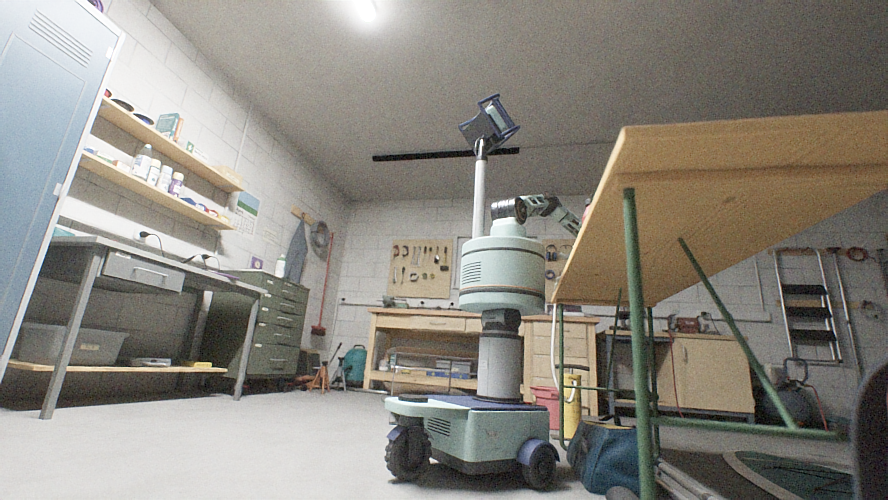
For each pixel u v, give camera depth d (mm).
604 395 3967
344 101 3283
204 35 2691
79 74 1681
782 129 551
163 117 2497
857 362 3472
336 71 2942
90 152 2013
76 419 1532
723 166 650
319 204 4573
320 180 4588
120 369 1902
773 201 755
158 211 2540
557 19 2354
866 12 2126
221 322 2865
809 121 545
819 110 2913
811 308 3667
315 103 3340
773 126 555
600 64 2668
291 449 1397
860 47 2347
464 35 2526
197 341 2859
